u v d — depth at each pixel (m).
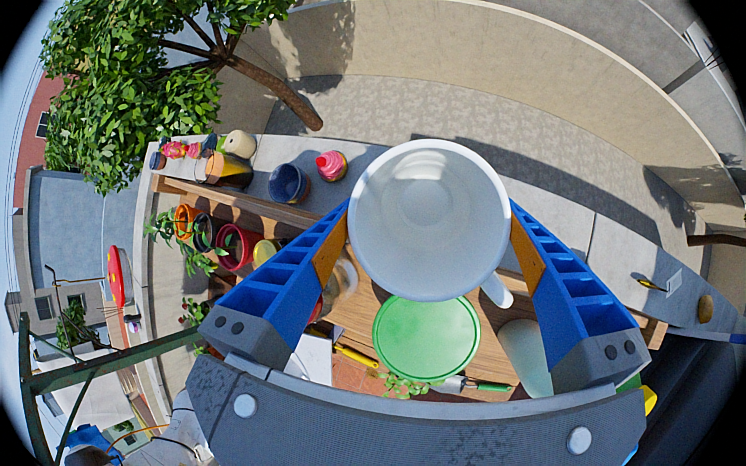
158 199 0.902
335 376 1.598
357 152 0.469
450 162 0.133
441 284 0.125
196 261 0.975
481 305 0.293
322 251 0.092
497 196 0.098
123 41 0.599
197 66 1.796
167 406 0.977
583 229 0.330
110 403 0.348
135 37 0.651
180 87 1.313
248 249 0.341
